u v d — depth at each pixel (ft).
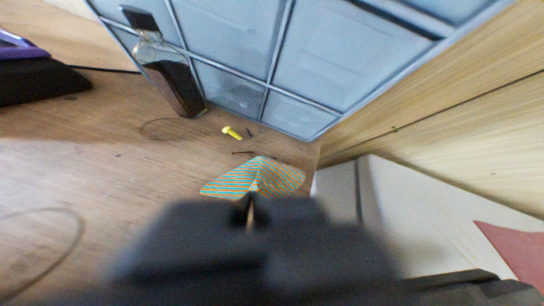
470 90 0.676
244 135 0.692
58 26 0.853
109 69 0.702
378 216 0.775
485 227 0.929
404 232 0.716
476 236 0.851
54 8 0.988
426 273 0.607
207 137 0.616
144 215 0.375
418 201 0.911
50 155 0.403
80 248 0.306
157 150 0.508
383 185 0.916
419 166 1.387
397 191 0.917
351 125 1.167
